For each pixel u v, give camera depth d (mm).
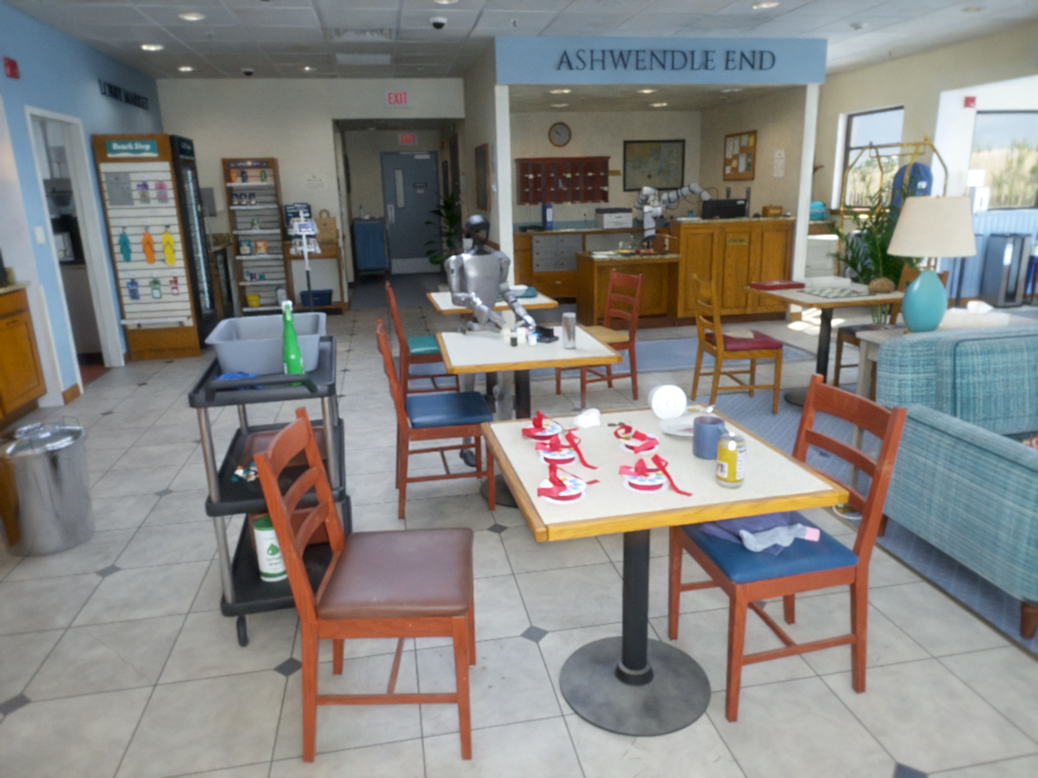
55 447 2993
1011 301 8157
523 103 8007
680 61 6687
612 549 2989
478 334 3624
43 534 3040
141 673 2292
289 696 2169
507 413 4015
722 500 1664
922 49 7618
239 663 2328
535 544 3048
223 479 2491
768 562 1916
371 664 2305
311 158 8676
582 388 4802
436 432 3225
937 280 3071
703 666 2252
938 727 1977
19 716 2116
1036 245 8135
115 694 2198
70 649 2424
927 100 7800
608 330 4985
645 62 6632
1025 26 6574
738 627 1922
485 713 2076
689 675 2176
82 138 5966
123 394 5545
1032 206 8196
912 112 8030
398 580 1868
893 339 2864
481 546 3044
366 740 1987
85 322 6467
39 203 5153
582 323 7790
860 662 2075
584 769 1868
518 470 1873
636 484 1727
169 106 8259
